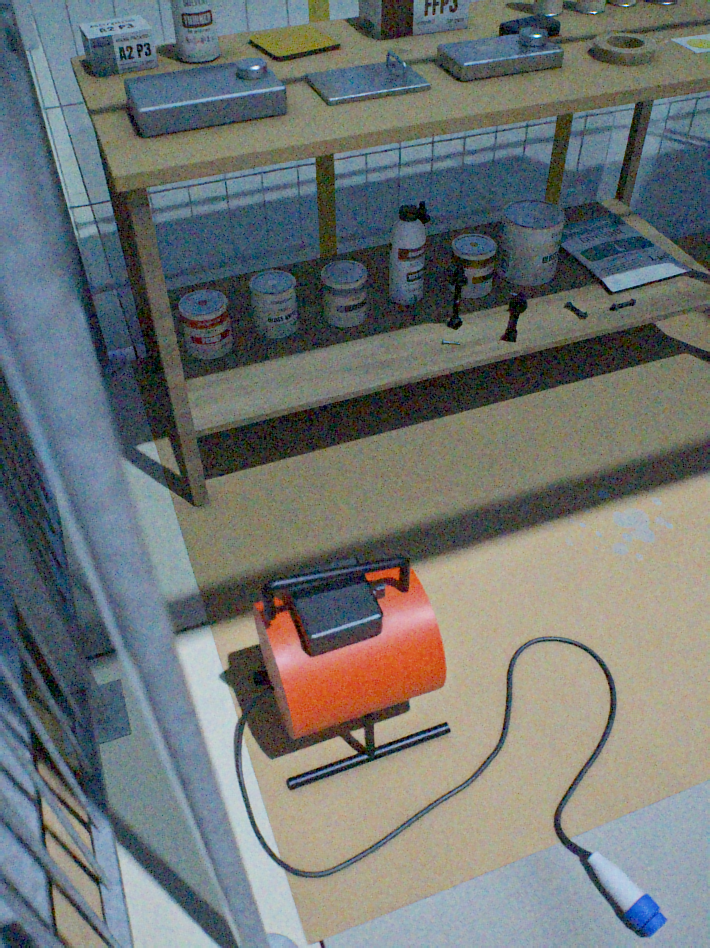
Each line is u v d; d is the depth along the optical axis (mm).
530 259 2044
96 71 1592
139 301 2079
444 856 1333
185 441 1740
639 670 1567
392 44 1704
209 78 1450
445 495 1895
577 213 2363
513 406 2109
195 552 1789
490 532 1815
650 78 1554
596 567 1742
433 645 1301
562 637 1613
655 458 1969
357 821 1375
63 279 362
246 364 1892
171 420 2093
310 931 1257
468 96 1500
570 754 1451
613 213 2361
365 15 1760
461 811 1384
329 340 1951
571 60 1625
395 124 1416
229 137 1390
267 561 1769
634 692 1534
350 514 1859
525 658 1590
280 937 1245
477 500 1883
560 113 1504
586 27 1768
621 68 1593
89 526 456
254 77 1438
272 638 1264
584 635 1624
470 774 1429
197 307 1844
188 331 1863
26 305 352
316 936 1252
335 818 1380
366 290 1955
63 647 1317
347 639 1247
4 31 1168
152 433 2060
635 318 1995
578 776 1414
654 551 1770
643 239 2210
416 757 1453
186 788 701
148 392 2173
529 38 1574
